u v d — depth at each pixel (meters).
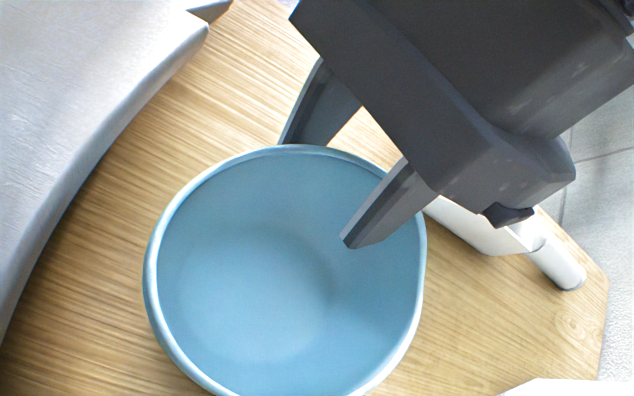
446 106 0.086
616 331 0.518
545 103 0.082
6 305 0.069
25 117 0.063
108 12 0.071
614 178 0.619
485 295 0.316
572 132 0.740
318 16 0.090
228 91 0.173
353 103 0.139
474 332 0.305
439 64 0.083
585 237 0.617
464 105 0.084
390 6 0.080
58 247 0.122
